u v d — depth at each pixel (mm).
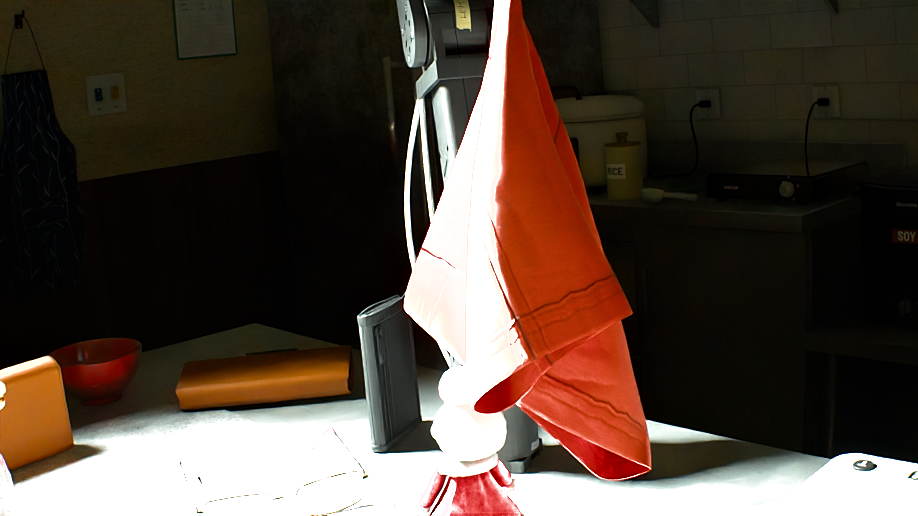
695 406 2196
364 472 731
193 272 2990
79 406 1035
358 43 2649
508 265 436
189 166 2955
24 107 2523
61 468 836
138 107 2818
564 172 443
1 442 817
